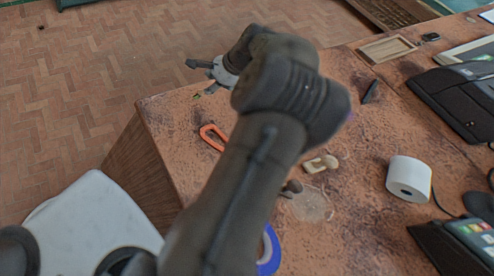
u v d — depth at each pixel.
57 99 1.751
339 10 2.238
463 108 0.725
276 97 0.297
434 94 0.774
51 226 0.427
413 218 0.629
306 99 0.289
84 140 1.597
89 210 0.441
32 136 1.609
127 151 1.004
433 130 0.752
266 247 0.589
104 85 1.813
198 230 0.276
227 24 2.140
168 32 2.087
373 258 0.585
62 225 0.428
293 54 0.340
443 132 0.749
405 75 0.856
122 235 0.421
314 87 0.291
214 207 0.285
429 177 0.629
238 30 2.104
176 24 2.135
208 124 0.750
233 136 0.326
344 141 0.733
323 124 0.281
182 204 0.646
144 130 0.810
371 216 0.631
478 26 0.980
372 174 0.685
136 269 0.306
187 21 2.155
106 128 1.640
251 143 0.296
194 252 0.265
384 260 0.583
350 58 0.893
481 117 0.698
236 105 0.331
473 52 0.860
